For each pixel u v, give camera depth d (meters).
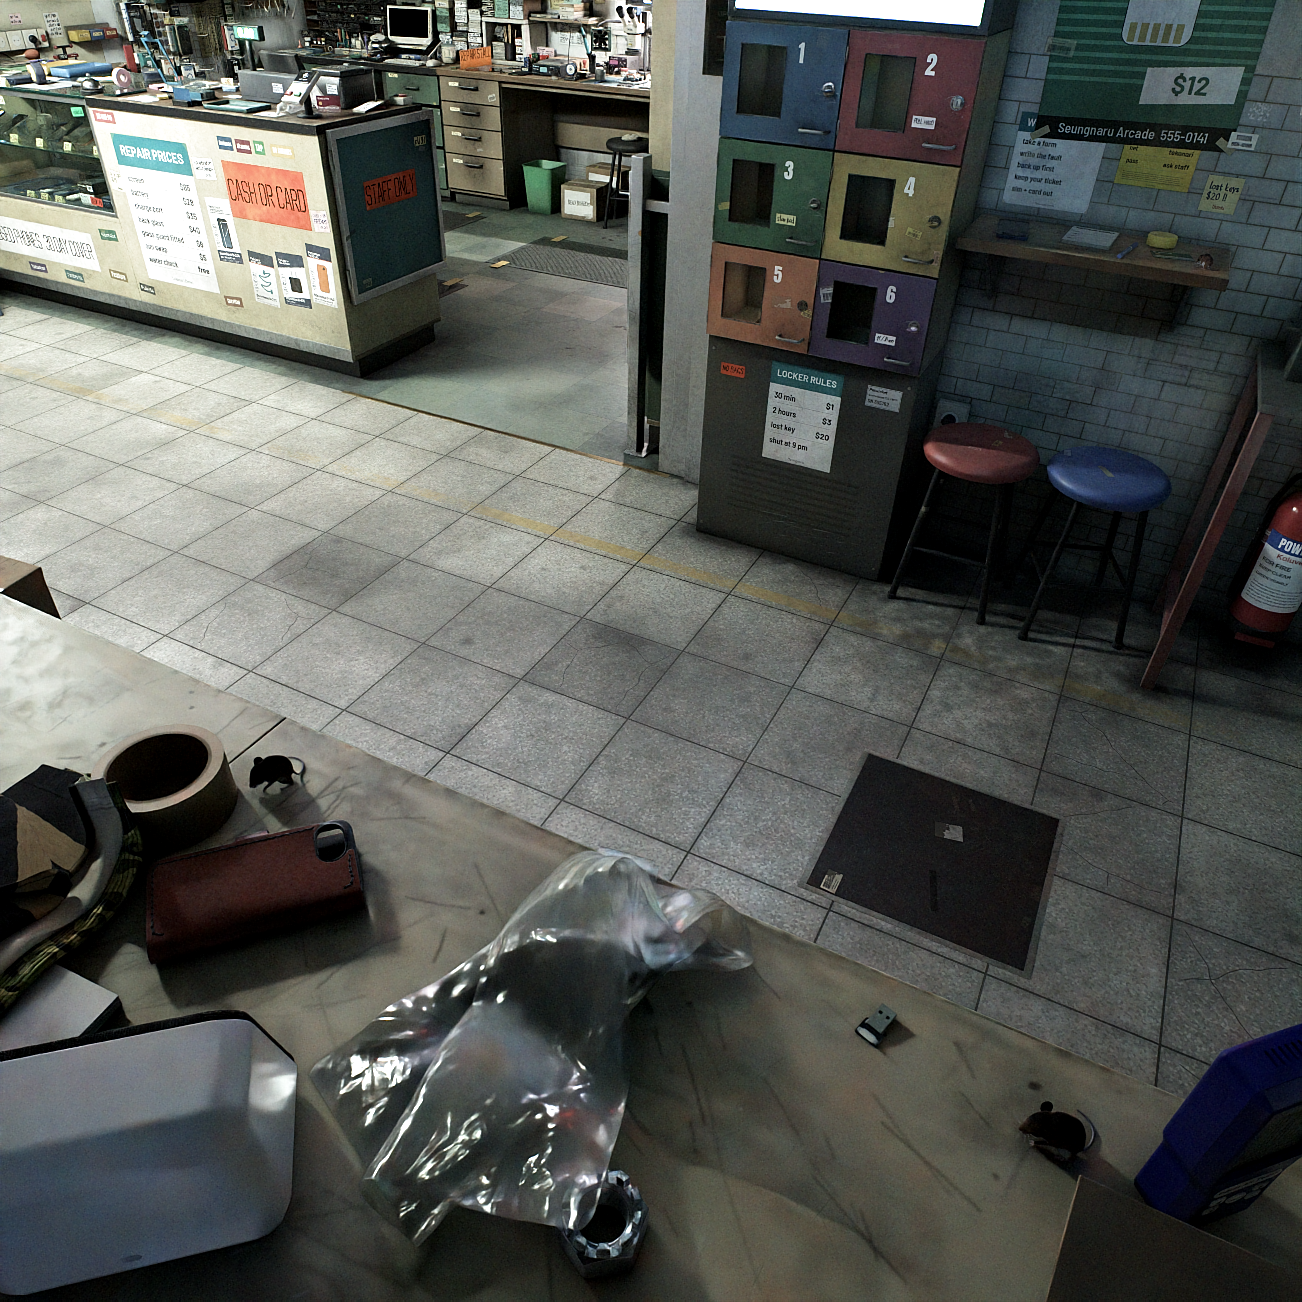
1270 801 2.111
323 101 3.454
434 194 3.874
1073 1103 0.611
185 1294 0.512
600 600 2.660
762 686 2.383
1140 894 1.898
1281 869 1.957
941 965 1.758
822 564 2.823
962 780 2.140
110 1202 0.447
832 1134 0.592
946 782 2.132
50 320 4.314
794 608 2.654
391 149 3.588
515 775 2.116
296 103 3.305
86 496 3.047
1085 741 2.253
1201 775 2.171
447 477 3.207
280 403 3.647
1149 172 2.177
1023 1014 1.682
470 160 5.965
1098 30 2.081
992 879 1.919
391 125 3.540
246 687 2.327
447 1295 0.516
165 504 3.019
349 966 0.677
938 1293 0.523
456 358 4.053
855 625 2.598
